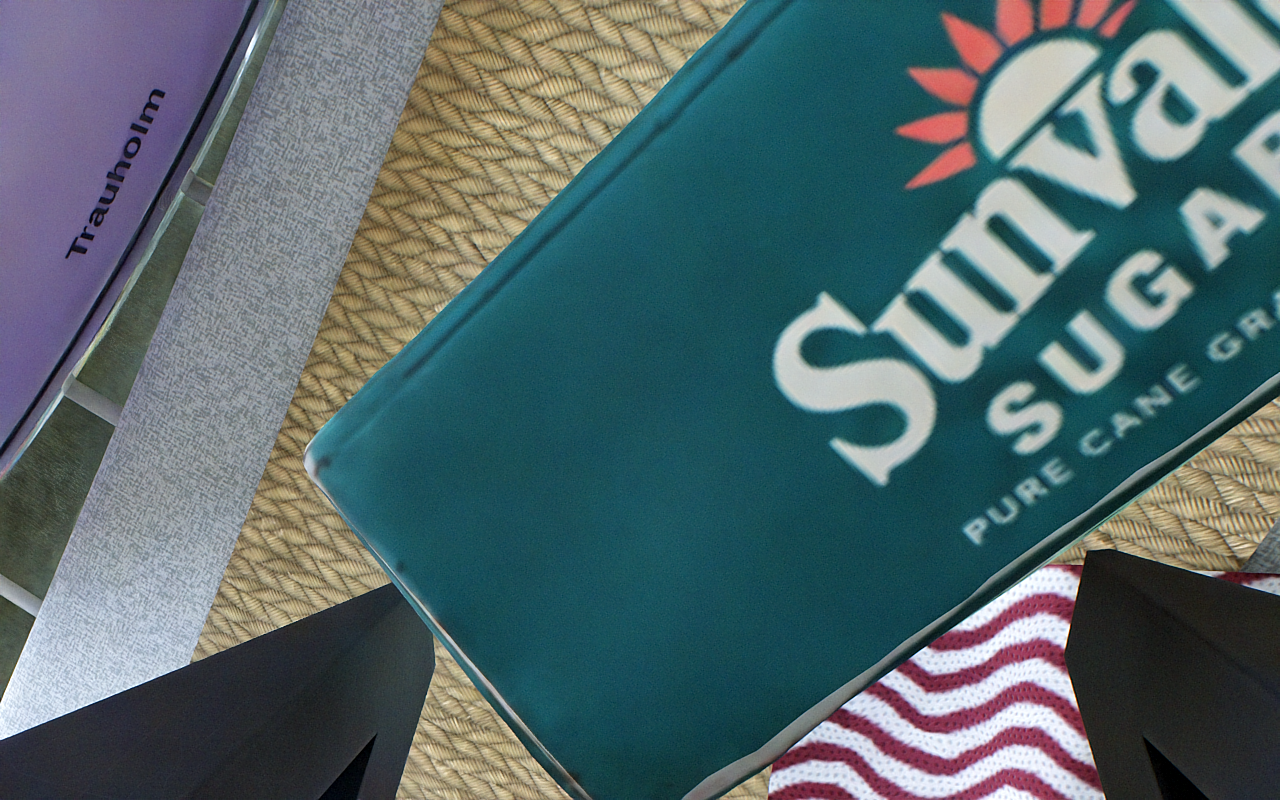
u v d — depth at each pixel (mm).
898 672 391
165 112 434
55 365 483
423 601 117
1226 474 361
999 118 100
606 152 109
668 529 109
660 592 110
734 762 111
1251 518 361
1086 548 373
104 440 1441
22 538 1497
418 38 411
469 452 114
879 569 105
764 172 105
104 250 455
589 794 115
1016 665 368
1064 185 99
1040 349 101
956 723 384
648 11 386
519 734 117
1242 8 96
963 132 101
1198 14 97
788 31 104
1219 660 104
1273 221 96
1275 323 97
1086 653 129
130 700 114
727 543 108
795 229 105
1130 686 120
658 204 107
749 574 108
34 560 1496
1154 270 98
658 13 386
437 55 407
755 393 106
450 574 116
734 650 109
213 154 1346
